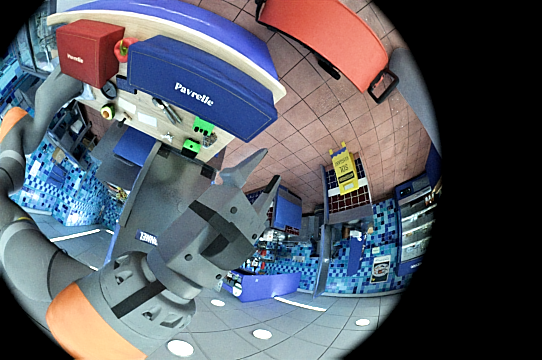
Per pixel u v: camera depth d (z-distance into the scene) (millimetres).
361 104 730
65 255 123
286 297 2197
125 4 240
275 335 752
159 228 594
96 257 1867
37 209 1443
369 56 141
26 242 59
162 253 99
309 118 1185
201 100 297
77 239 2041
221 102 289
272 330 888
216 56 295
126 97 488
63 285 82
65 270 102
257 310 1603
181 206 682
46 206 1805
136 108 537
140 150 1571
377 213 1628
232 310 1594
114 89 448
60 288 74
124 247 487
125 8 220
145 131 674
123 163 1489
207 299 1958
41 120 279
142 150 1582
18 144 158
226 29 433
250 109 283
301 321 955
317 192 2364
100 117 2130
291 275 2704
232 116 315
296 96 1050
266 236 2280
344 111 907
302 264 3063
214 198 128
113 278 71
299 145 1554
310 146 1494
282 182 2430
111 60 290
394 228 969
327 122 1116
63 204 2320
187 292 84
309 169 1869
